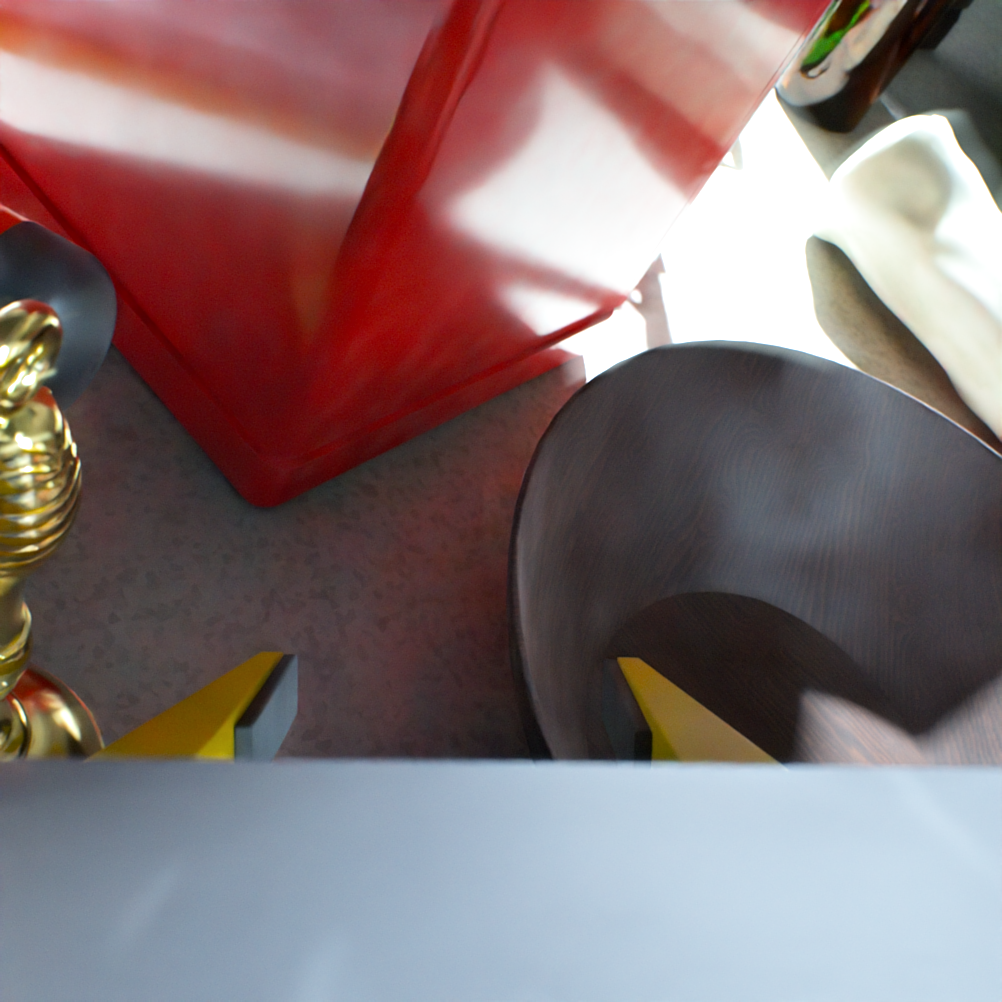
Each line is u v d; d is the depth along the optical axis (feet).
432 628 0.791
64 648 0.669
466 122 0.566
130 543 0.728
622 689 0.463
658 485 0.870
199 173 0.670
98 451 0.758
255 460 0.748
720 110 0.805
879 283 1.273
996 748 0.904
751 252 1.280
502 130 0.599
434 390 0.841
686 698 0.439
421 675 0.764
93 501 0.735
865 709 0.920
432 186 0.593
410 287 0.671
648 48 0.646
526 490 0.669
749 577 0.938
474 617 0.812
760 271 1.264
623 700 0.448
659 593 0.893
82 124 0.729
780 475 0.928
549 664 0.743
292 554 0.777
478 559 0.845
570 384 1.009
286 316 0.672
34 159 0.784
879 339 1.289
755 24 0.728
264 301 0.680
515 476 0.912
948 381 1.301
